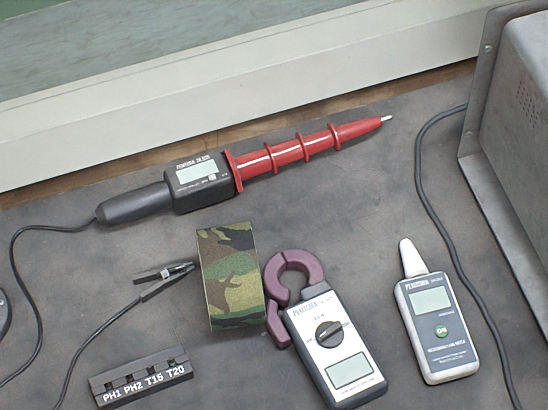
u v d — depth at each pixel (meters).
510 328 1.251
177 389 1.219
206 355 1.240
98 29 1.244
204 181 1.301
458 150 1.337
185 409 1.207
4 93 1.277
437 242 1.310
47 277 1.292
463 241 1.310
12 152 1.280
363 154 1.374
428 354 1.206
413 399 1.210
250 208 1.337
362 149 1.378
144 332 1.255
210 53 1.318
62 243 1.315
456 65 1.449
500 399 1.207
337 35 1.330
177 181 1.302
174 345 1.247
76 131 1.288
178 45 1.313
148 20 1.259
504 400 1.207
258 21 1.325
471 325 1.254
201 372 1.229
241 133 1.398
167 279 1.273
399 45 1.359
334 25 1.338
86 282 1.288
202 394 1.216
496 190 1.327
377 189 1.348
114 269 1.297
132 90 1.292
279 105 1.380
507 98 1.188
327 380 1.188
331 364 1.198
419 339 1.215
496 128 1.245
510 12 1.137
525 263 1.275
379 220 1.326
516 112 1.176
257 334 1.252
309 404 1.209
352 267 1.294
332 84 1.380
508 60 1.155
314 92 1.382
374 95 1.425
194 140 1.393
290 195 1.345
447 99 1.416
